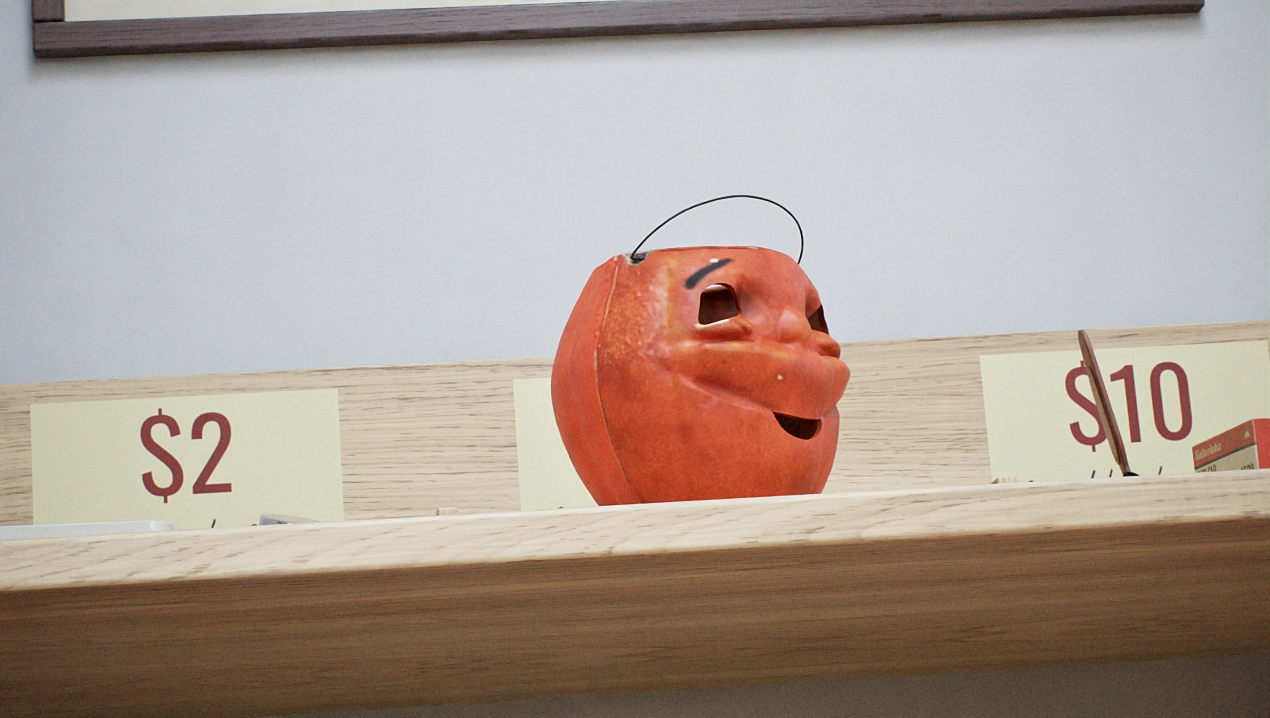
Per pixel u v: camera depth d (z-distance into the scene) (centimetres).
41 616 138.1
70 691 168.2
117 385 190.2
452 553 132.4
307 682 172.3
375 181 199.8
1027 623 169.5
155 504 188.6
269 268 197.7
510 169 200.8
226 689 172.9
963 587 151.9
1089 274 202.8
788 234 201.5
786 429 152.9
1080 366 196.3
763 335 142.6
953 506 135.0
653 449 140.7
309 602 140.0
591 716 192.7
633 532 133.3
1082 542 139.0
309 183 199.3
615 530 133.3
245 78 200.6
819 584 146.8
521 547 132.7
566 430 144.5
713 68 203.8
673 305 141.6
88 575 130.7
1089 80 206.1
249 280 197.4
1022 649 182.8
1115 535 137.5
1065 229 203.4
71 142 198.5
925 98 204.7
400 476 190.5
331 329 197.1
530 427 192.0
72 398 189.8
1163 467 195.2
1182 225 204.2
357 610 143.9
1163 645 186.5
